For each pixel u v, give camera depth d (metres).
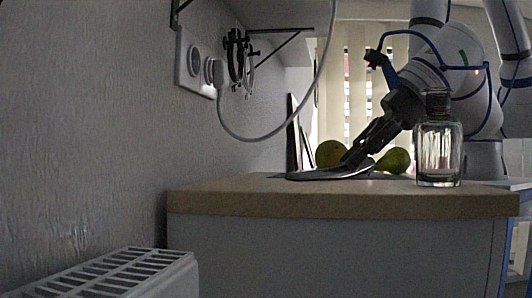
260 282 0.430
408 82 0.648
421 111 0.647
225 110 0.747
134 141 0.403
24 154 0.238
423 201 0.398
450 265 0.396
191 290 0.291
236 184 0.528
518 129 0.938
